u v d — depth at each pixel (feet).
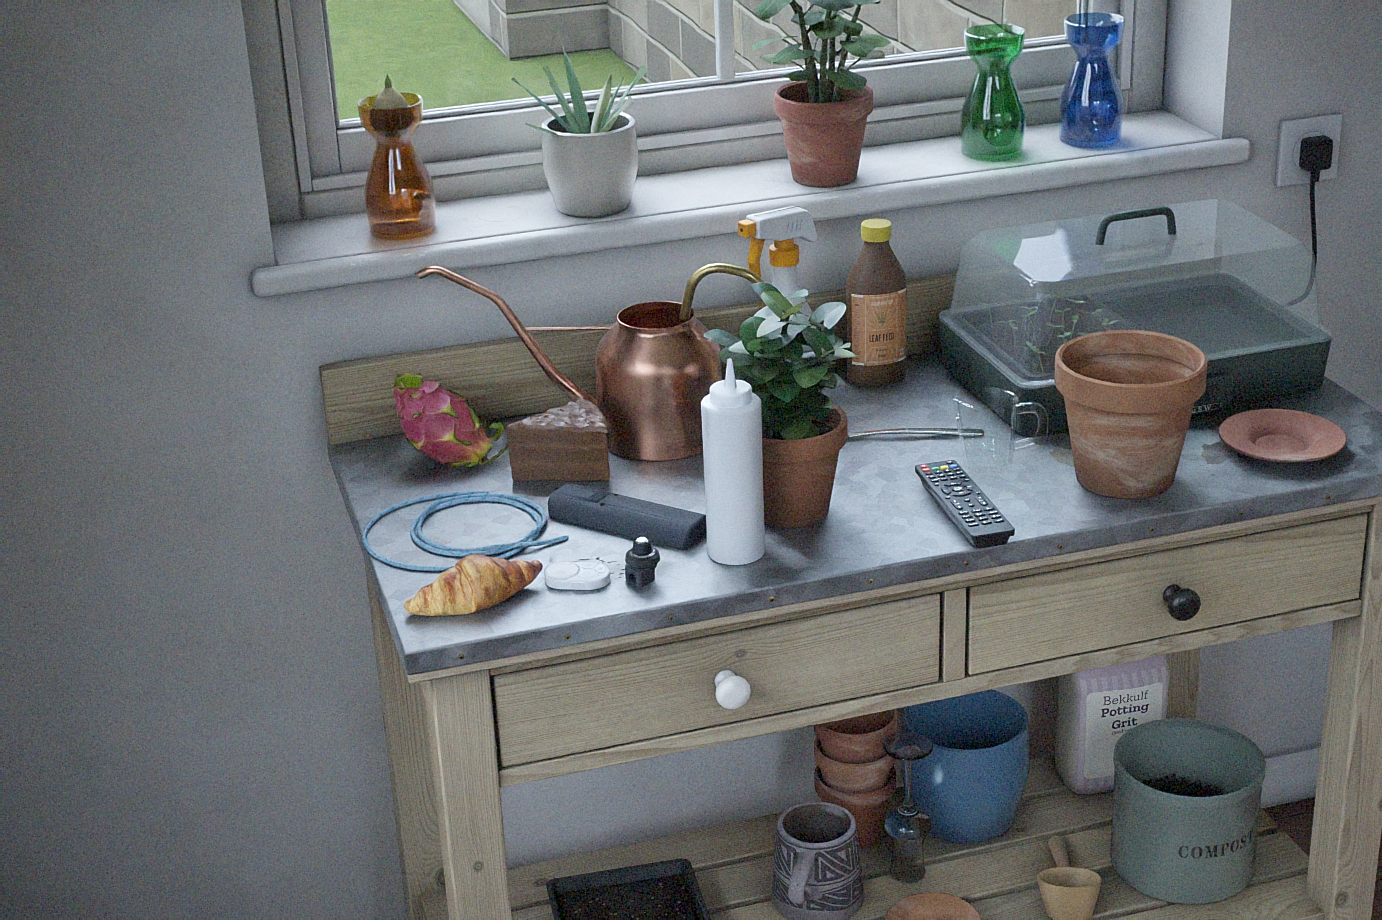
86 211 7.210
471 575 6.421
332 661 8.174
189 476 7.700
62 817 8.098
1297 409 7.581
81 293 7.316
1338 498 7.054
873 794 8.277
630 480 7.261
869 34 7.987
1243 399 7.634
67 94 7.038
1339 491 7.043
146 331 7.438
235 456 7.722
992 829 8.414
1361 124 8.588
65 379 7.421
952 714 8.696
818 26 7.813
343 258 7.497
